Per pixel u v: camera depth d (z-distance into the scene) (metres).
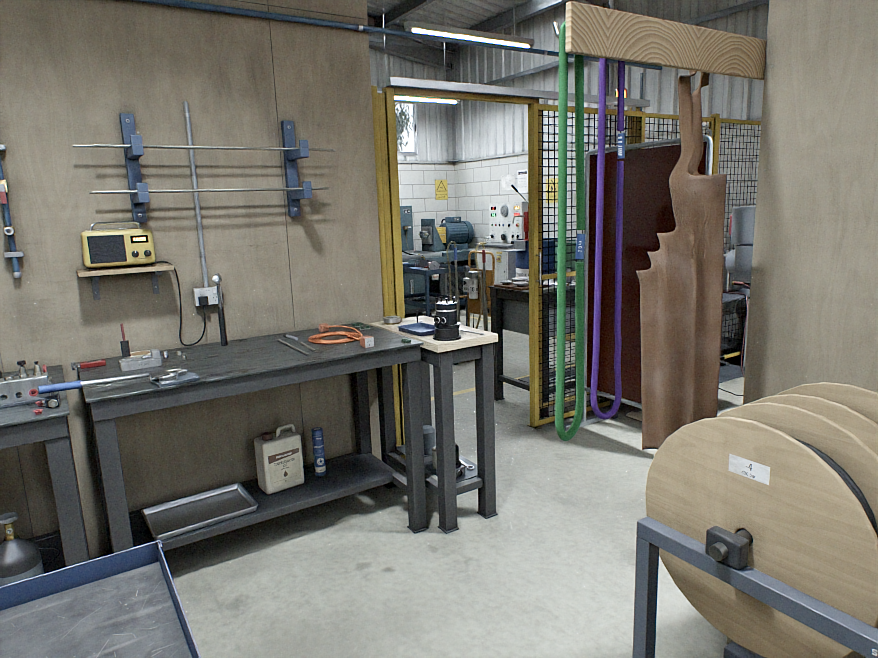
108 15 2.435
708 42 1.543
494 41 4.957
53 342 2.498
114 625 1.021
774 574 1.284
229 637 2.181
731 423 1.321
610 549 2.644
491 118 8.377
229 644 2.145
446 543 2.737
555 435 3.953
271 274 2.943
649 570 1.468
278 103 2.842
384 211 3.267
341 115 3.015
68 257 2.482
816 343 1.668
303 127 2.922
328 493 2.808
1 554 1.949
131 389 2.112
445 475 2.768
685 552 1.366
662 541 1.417
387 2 7.732
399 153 8.777
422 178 9.003
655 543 1.435
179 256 2.708
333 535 2.838
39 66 2.339
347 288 3.169
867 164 1.509
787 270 1.707
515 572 2.504
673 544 1.391
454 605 2.311
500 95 3.529
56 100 2.384
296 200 2.920
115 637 0.992
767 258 1.750
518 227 7.884
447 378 2.694
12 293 2.399
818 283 1.643
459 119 8.997
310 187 2.764
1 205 2.339
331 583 2.474
